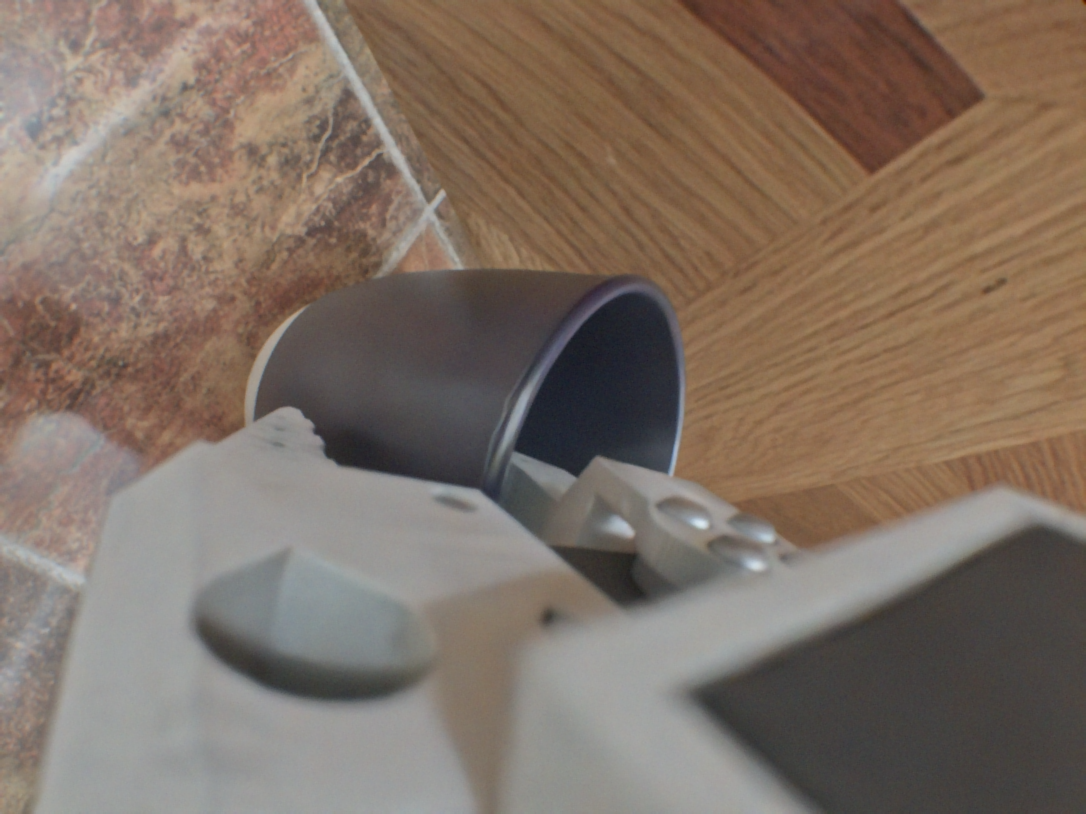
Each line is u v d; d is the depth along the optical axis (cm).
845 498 23.5
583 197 16.8
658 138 13.9
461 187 18.9
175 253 12.6
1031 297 12.0
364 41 15.2
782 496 25.9
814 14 9.7
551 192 17.3
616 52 12.4
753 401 21.2
